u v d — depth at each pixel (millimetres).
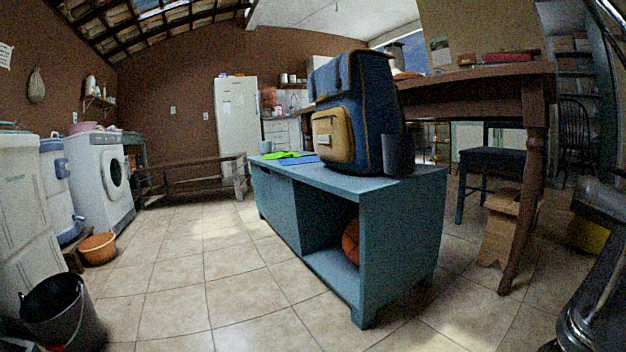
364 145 529
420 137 4868
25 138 300
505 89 450
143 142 2321
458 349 377
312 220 860
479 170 2226
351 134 544
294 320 602
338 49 4051
